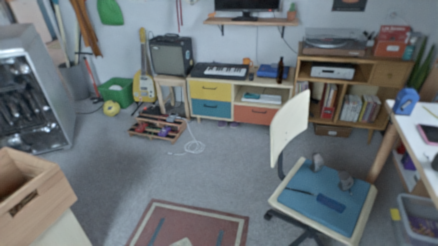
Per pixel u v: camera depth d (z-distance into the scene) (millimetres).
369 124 2074
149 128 2392
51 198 1077
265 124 2318
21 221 975
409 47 1665
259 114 2274
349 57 1821
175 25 2467
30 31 2023
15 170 1237
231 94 2236
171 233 1566
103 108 2661
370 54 1852
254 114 2289
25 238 1004
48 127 2139
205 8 2296
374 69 1794
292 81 2105
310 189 1243
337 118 2144
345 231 1052
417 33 1617
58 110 2165
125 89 2793
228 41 2413
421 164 914
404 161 1819
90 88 3269
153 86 2668
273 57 2381
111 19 2524
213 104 2350
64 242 1219
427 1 1836
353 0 1954
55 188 1086
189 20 2400
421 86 1973
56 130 2173
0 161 1166
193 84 2285
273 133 1029
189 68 2394
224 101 2303
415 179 1637
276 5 1993
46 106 2055
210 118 2647
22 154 1133
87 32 2706
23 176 1279
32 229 1024
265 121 2299
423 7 1862
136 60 2826
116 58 2885
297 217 1152
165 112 2789
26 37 1898
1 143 2054
